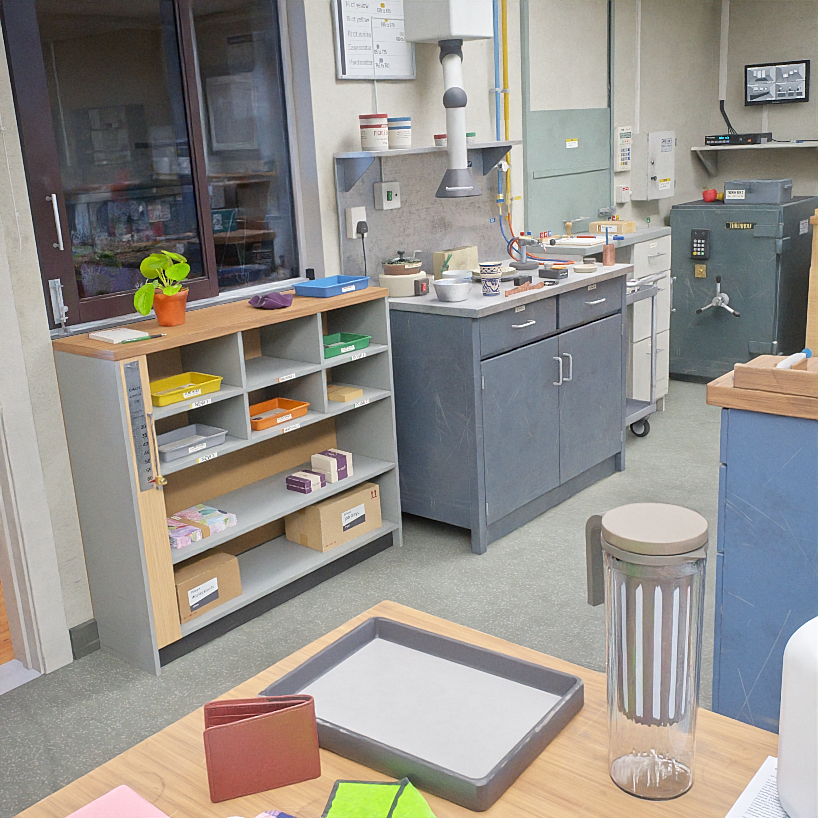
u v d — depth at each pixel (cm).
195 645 300.4
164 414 275.9
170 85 306.0
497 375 348.0
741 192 530.5
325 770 101.6
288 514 349.5
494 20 408.3
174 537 292.3
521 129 440.5
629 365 479.8
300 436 359.1
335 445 374.1
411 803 93.9
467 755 101.5
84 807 94.1
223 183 331.7
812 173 557.5
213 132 325.8
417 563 351.4
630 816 92.6
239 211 338.5
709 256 537.8
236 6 326.2
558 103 460.5
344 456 341.7
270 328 333.1
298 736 98.4
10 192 264.4
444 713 108.9
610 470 429.7
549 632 299.3
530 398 366.6
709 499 395.4
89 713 270.0
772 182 519.5
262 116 340.7
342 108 354.1
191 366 310.9
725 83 574.7
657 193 525.8
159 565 281.6
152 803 98.0
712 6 568.6
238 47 329.0
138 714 268.2
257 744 96.9
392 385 349.6
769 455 203.7
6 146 261.9
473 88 410.3
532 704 109.8
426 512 367.7
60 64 277.7
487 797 93.5
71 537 292.7
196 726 110.4
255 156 340.6
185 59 306.7
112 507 279.5
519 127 439.2
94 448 278.1
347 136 357.9
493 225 431.4
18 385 271.8
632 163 519.5
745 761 99.6
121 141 295.6
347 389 344.9
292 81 346.1
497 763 95.9
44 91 273.2
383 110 370.6
